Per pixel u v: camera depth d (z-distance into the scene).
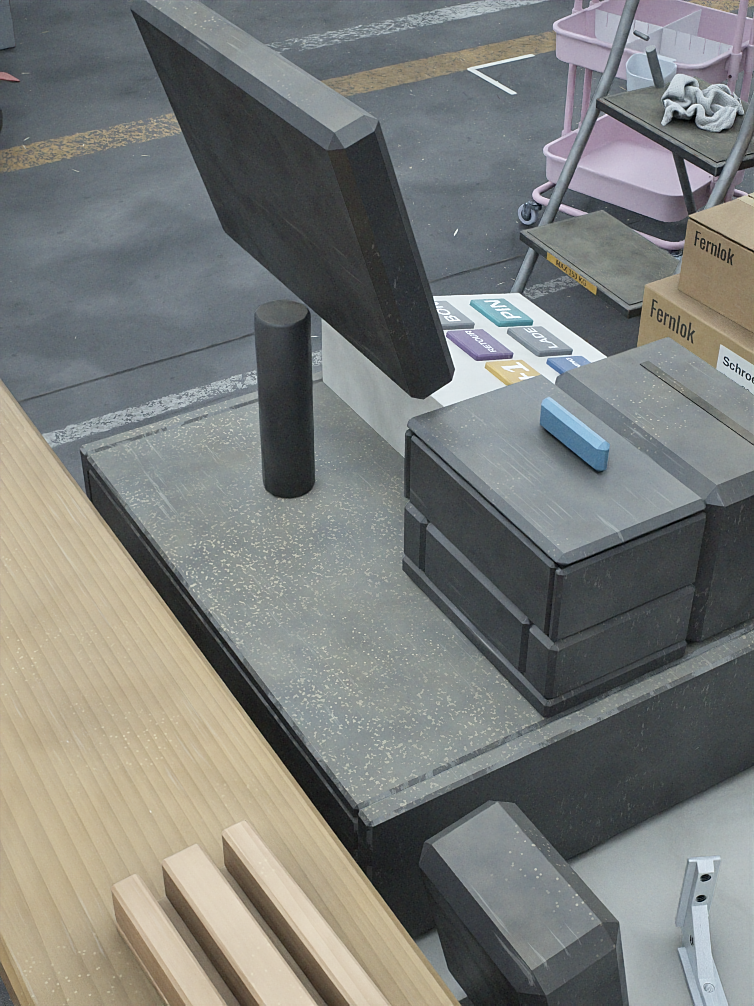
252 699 0.773
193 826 0.613
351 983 0.520
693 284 2.431
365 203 0.665
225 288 3.160
